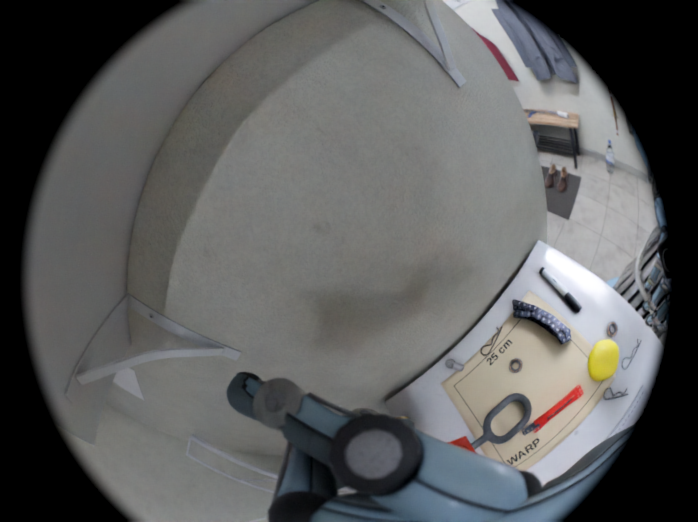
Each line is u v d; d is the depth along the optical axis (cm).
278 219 15.7
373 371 33.9
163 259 13.4
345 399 38.3
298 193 15.0
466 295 30.0
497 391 24.3
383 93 11.3
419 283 24.6
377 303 24.2
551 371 17.0
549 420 11.7
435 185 17.7
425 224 20.0
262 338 22.2
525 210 24.1
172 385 22.8
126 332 13.6
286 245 17.1
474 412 25.5
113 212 6.2
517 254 30.0
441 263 23.9
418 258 22.3
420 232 20.4
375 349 29.8
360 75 9.9
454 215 20.4
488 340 31.4
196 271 15.4
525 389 19.8
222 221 14.1
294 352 25.0
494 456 16.2
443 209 19.6
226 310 18.7
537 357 20.8
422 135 14.4
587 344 12.0
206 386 24.8
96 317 6.4
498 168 18.2
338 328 24.7
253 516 27.9
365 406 44.8
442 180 17.6
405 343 31.5
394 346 31.0
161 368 20.0
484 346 31.3
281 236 16.5
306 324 22.8
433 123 13.7
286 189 14.5
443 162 16.4
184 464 32.3
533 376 19.8
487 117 13.6
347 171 15.0
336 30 6.1
